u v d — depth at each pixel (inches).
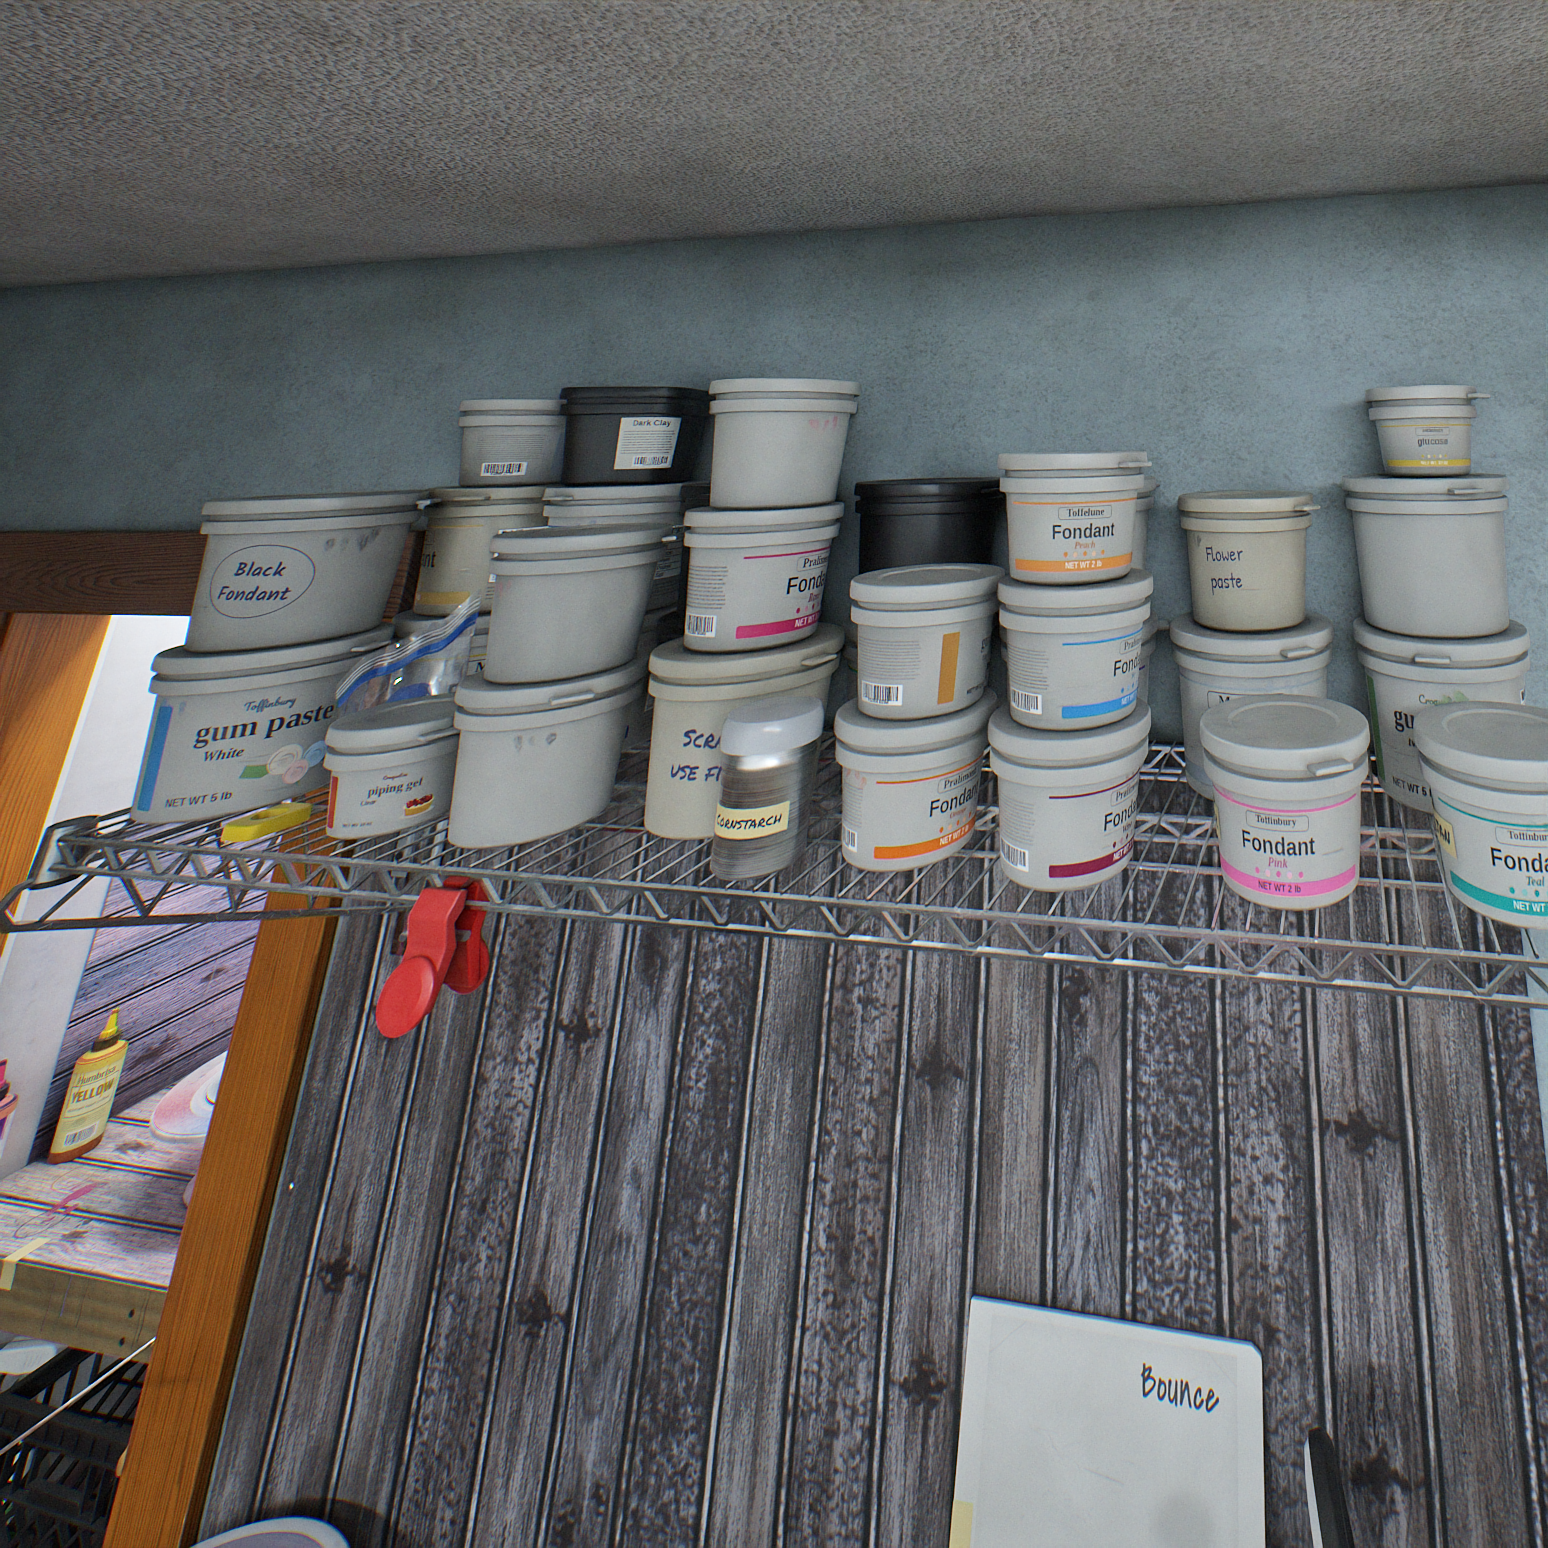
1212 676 30.85
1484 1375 29.41
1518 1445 28.79
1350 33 25.30
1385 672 30.33
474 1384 34.73
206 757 30.38
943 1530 30.80
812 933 24.16
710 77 27.47
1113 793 25.20
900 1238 33.46
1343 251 41.48
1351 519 38.00
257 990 40.38
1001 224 45.28
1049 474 27.25
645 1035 37.21
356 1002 39.88
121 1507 35.38
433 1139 37.65
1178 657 32.14
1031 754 24.67
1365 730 25.06
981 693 28.66
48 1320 44.80
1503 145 35.25
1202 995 33.90
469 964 26.07
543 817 28.12
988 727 26.49
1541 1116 31.14
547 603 29.41
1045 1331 31.59
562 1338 34.59
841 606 41.10
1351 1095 32.18
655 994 37.60
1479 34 25.50
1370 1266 30.72
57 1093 53.55
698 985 37.41
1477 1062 31.80
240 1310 36.91
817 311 45.84
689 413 40.96
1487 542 31.08
